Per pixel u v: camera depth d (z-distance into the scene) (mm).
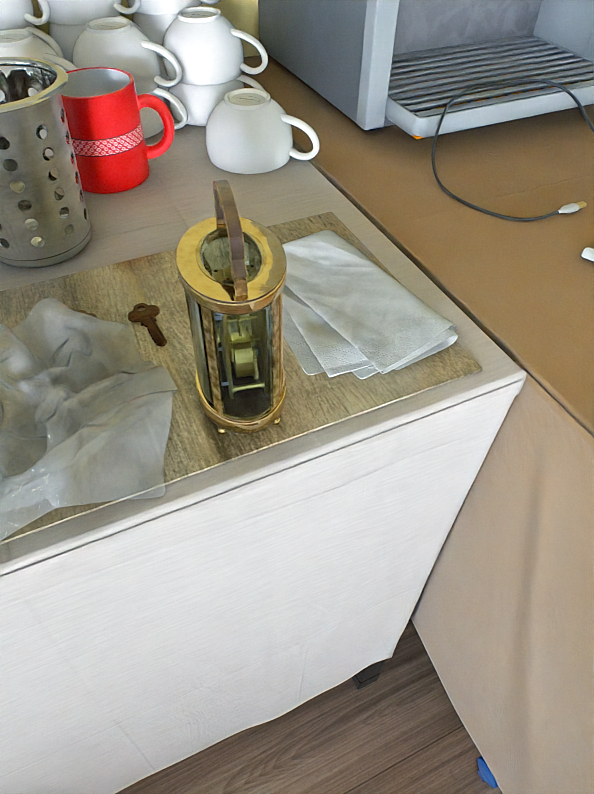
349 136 684
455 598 647
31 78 465
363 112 656
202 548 386
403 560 573
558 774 556
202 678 558
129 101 542
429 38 754
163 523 346
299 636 593
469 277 498
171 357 423
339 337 433
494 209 575
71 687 447
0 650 365
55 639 385
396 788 873
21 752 495
